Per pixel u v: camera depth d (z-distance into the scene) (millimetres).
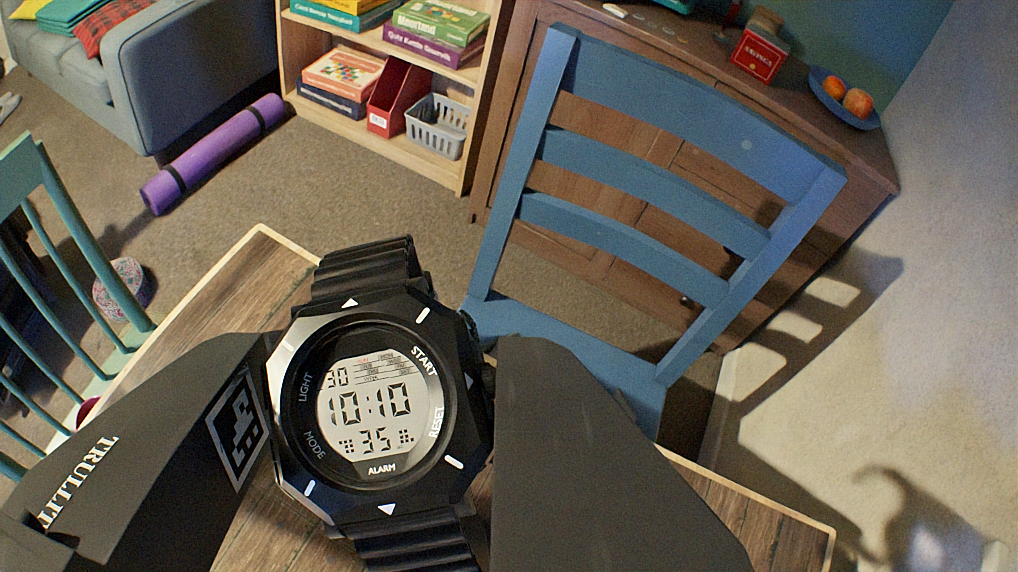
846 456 697
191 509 72
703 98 543
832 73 995
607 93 581
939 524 408
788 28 1061
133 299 663
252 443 98
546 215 732
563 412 85
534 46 1049
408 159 1655
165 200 1324
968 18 660
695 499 66
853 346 842
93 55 1044
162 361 407
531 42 1044
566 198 1333
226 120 1652
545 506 65
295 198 1511
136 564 53
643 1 1010
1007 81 510
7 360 878
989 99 572
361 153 1682
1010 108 500
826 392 865
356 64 1647
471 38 1307
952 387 509
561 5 941
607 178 664
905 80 966
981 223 552
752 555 422
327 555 355
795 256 1105
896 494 525
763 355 1260
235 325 449
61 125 1470
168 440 72
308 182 1559
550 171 1291
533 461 74
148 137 1233
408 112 1566
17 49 1351
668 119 582
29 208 427
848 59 1027
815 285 1135
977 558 310
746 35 860
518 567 56
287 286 487
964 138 650
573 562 57
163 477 65
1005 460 344
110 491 58
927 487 468
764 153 552
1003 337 432
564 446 77
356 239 1472
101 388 631
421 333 100
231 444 89
